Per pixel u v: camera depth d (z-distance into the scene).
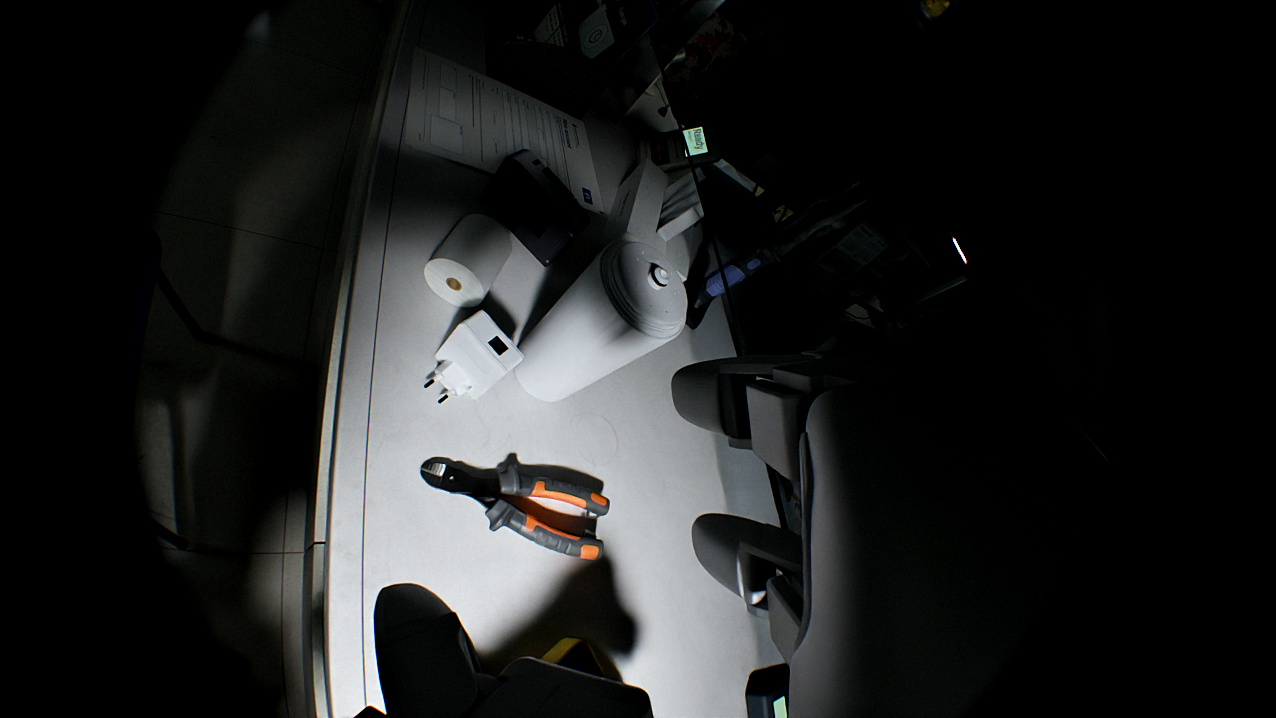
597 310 0.360
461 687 0.056
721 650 0.510
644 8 0.647
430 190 0.508
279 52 1.282
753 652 0.541
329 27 1.459
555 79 0.693
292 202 1.156
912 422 0.051
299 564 0.868
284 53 1.294
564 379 0.439
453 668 0.060
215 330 0.924
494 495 0.416
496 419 0.449
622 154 0.823
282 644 0.784
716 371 0.133
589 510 0.451
